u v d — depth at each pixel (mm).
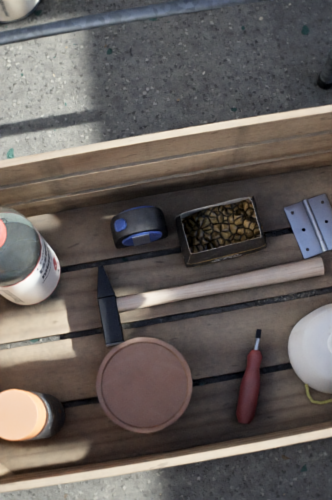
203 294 1026
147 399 937
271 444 792
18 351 1030
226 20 1137
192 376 1018
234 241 1039
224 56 1124
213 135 882
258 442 793
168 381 941
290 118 869
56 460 998
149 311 1038
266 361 1020
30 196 982
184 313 1043
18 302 1001
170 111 1107
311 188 1070
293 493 990
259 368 1023
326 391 999
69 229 1064
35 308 1042
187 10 835
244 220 1031
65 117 1109
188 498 992
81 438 1004
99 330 1042
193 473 999
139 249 1056
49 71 1125
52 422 912
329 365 962
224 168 1013
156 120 1104
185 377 941
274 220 1061
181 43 1130
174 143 886
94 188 996
